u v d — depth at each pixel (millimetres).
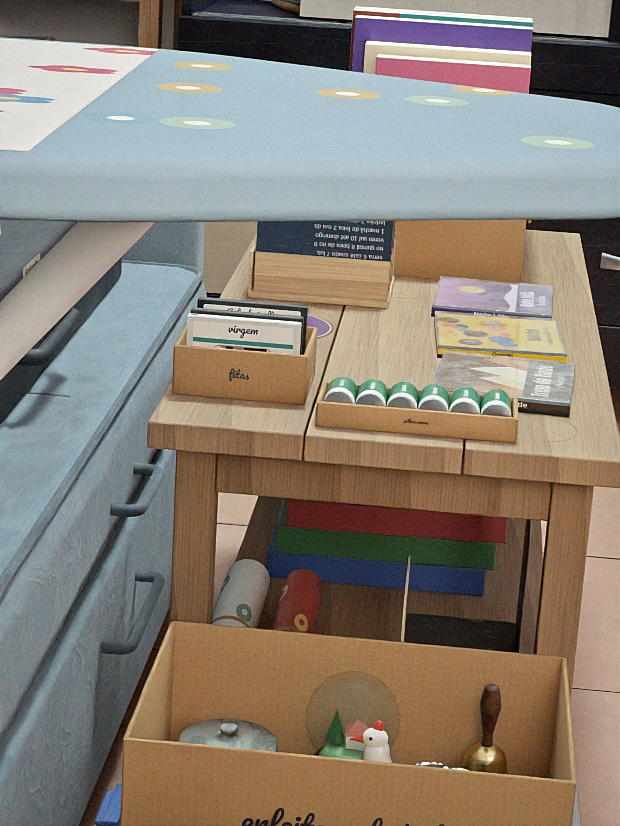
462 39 2137
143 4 3200
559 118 805
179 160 662
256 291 2005
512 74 2082
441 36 2138
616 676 2292
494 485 1627
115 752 2037
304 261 1990
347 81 876
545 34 3128
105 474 1760
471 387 1636
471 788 1368
